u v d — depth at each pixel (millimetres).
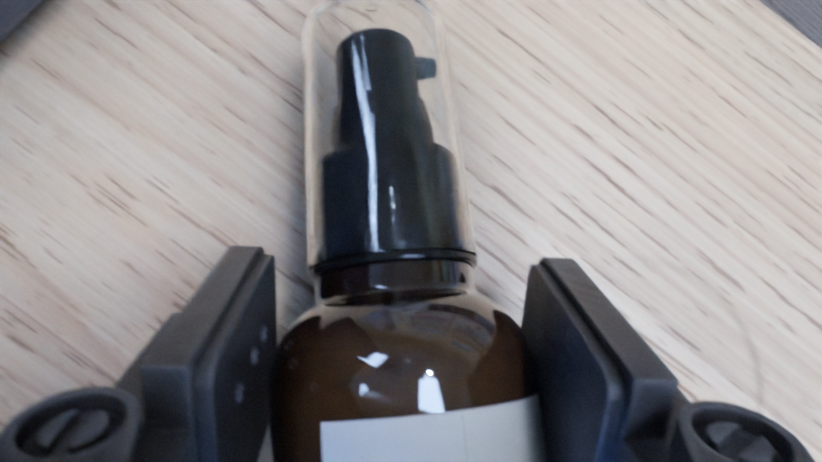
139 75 117
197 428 63
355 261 85
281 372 82
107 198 114
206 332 66
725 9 136
